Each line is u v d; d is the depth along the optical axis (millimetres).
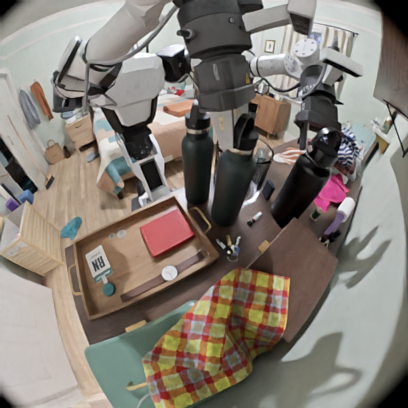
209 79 142
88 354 132
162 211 406
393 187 206
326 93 192
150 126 1404
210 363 133
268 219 395
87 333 208
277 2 769
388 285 87
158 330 175
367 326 76
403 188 152
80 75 162
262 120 2242
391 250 122
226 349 153
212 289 210
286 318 170
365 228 276
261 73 337
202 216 368
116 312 246
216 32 94
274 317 175
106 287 268
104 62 134
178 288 291
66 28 764
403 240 100
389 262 112
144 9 73
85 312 238
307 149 248
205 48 112
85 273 290
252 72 359
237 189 271
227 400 123
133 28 107
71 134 1916
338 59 107
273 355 191
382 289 95
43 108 1443
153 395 83
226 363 137
